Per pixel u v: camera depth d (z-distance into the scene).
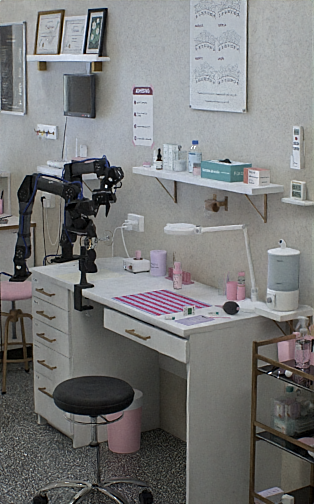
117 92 5.279
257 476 4.311
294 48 4.080
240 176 4.319
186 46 4.718
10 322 6.232
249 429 4.246
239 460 4.237
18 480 4.535
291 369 3.693
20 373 6.088
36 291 5.087
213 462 4.155
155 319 4.137
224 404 4.146
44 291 5.009
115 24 5.238
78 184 5.199
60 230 5.959
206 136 4.649
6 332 5.713
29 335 6.322
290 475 4.342
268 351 4.248
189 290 4.630
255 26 4.277
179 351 4.029
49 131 5.938
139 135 5.131
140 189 5.171
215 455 4.156
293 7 4.060
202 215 4.731
